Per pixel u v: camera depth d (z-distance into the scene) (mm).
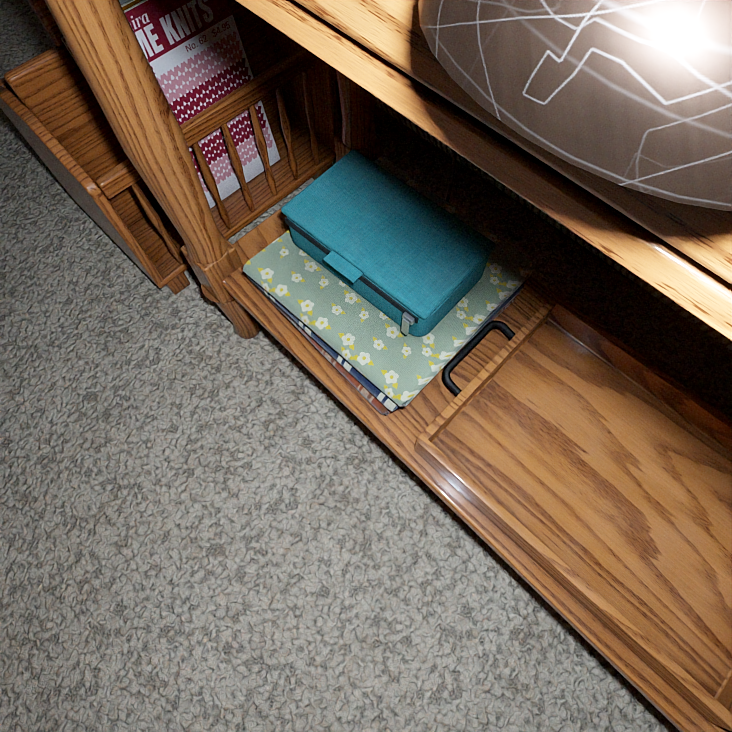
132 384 733
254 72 751
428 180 881
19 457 692
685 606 446
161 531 649
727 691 414
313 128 756
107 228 702
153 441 698
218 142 730
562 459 501
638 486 489
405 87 140
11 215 865
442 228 480
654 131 74
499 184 694
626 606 447
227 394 724
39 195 882
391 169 591
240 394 724
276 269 530
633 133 75
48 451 694
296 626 602
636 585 453
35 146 662
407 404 484
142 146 412
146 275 810
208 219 524
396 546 637
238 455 687
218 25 635
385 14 125
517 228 835
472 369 550
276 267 531
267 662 587
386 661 585
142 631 602
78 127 618
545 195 129
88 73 358
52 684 582
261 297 591
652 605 447
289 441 694
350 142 632
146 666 588
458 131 137
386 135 926
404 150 910
